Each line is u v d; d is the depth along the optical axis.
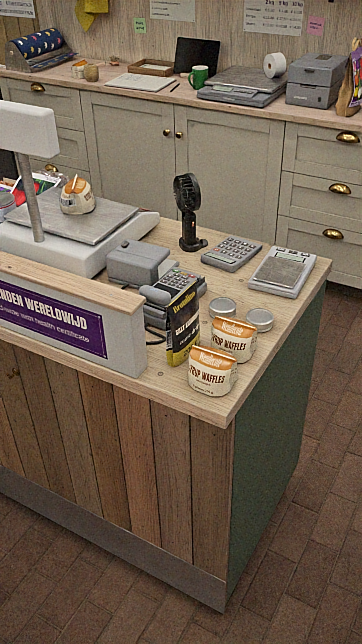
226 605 1.762
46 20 3.411
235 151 2.810
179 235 1.691
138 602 1.776
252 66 2.948
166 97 2.804
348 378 2.524
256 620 1.724
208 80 2.770
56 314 1.232
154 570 1.753
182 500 1.450
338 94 2.657
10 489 1.973
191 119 2.825
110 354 1.215
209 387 1.160
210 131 2.818
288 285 1.420
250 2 2.780
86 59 3.384
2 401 1.647
